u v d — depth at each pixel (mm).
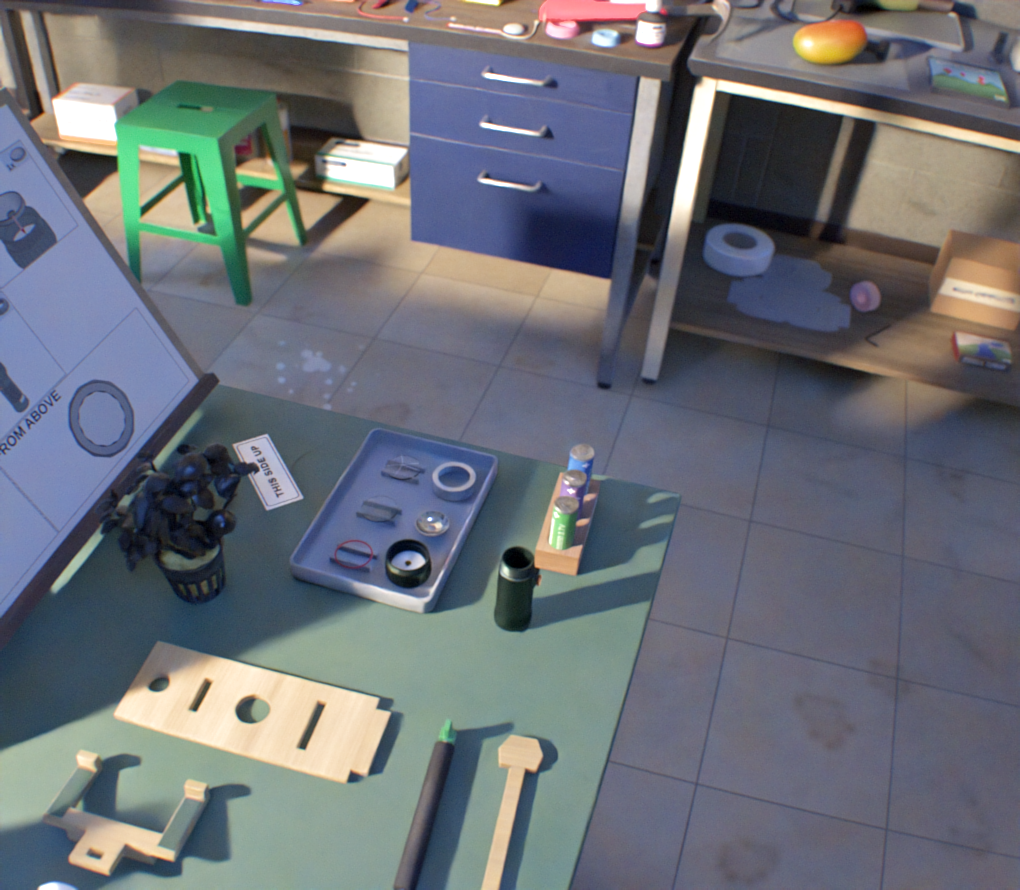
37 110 2771
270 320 2270
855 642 1676
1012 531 1895
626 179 1772
